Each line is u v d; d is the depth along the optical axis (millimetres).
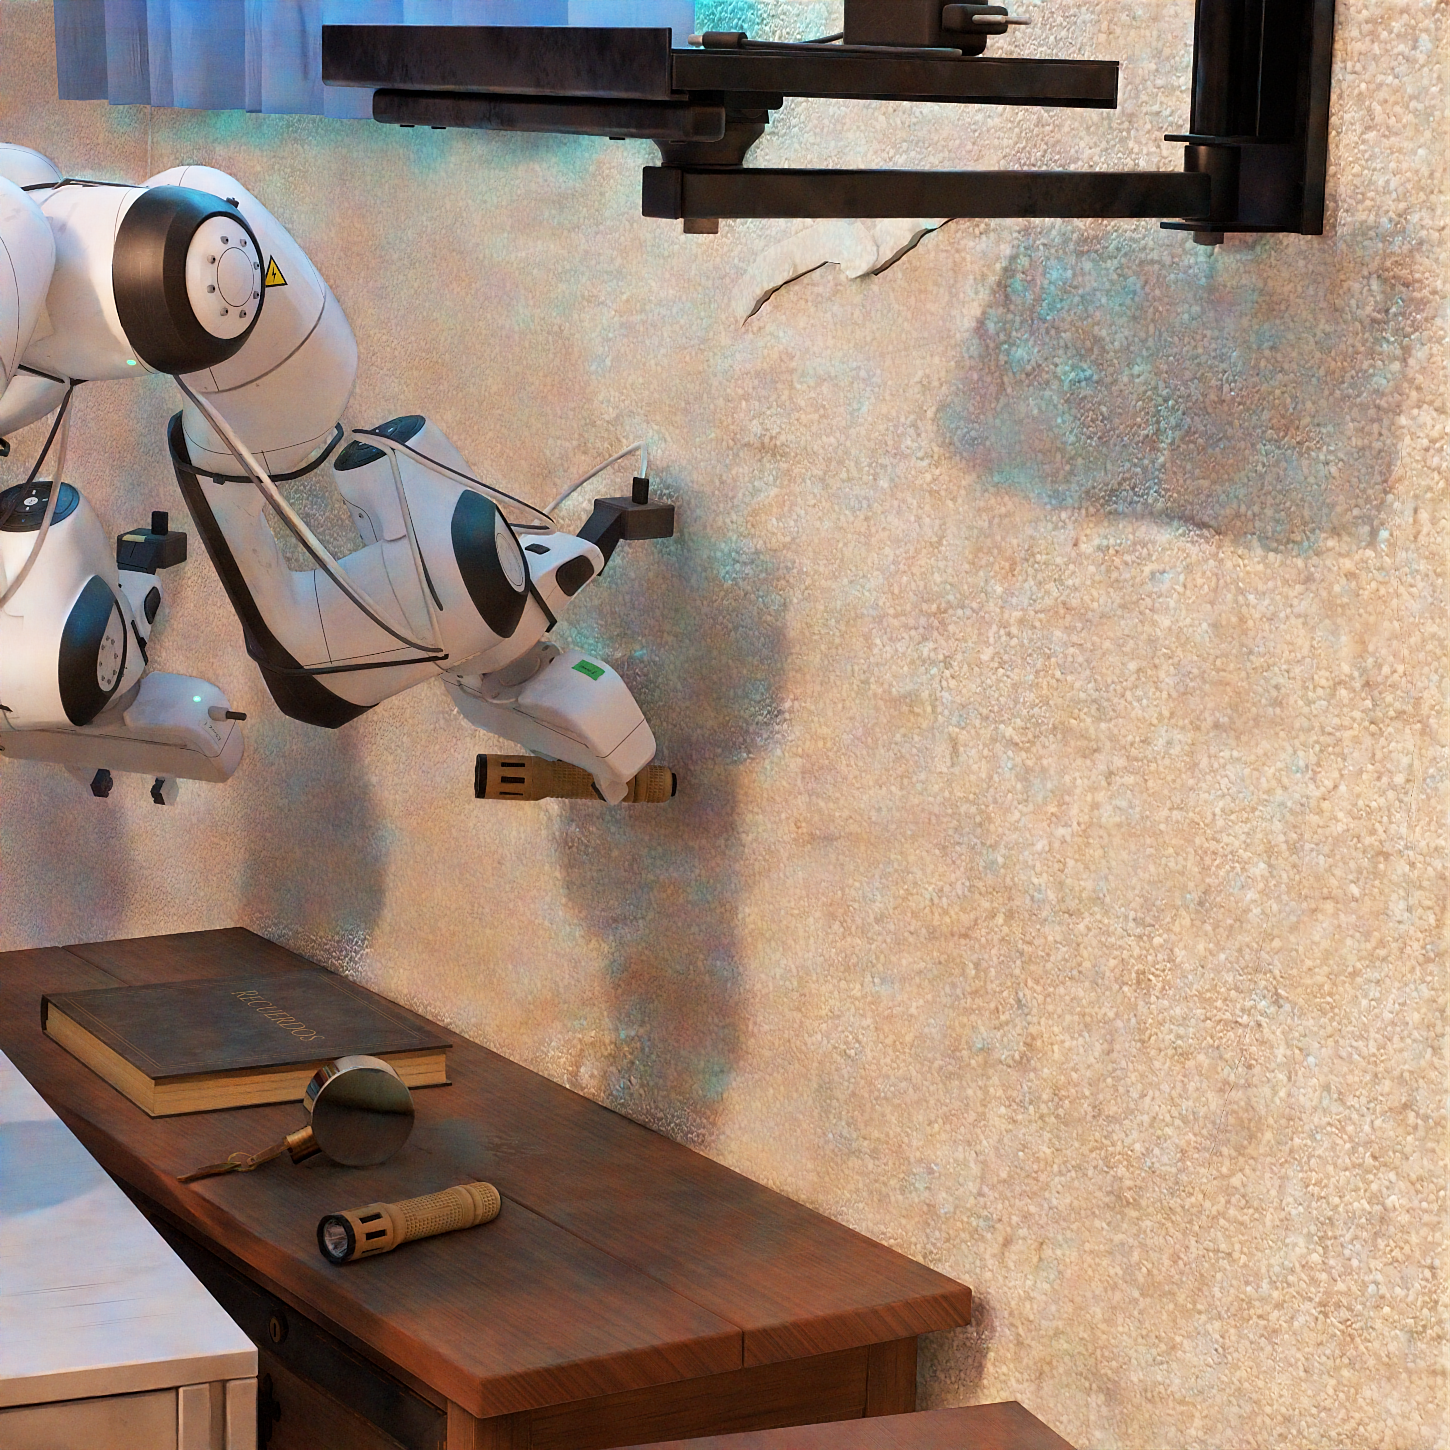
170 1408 1815
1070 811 2260
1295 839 2083
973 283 2307
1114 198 1986
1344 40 2001
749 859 2581
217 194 2162
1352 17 1928
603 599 2728
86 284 2047
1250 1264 2144
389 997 3080
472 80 1790
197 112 3280
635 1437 2294
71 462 3589
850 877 2473
